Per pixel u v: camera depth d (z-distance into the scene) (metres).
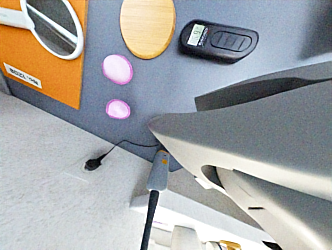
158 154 0.168
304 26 0.115
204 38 0.125
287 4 0.108
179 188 0.347
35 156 0.196
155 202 0.094
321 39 0.118
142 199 0.190
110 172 0.255
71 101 0.248
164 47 0.146
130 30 0.139
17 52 0.193
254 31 0.113
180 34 0.128
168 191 0.186
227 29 0.116
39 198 0.155
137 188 0.260
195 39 0.128
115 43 0.159
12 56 0.200
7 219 0.126
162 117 0.065
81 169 0.216
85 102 0.248
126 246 0.163
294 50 0.128
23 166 0.175
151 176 0.121
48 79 0.219
